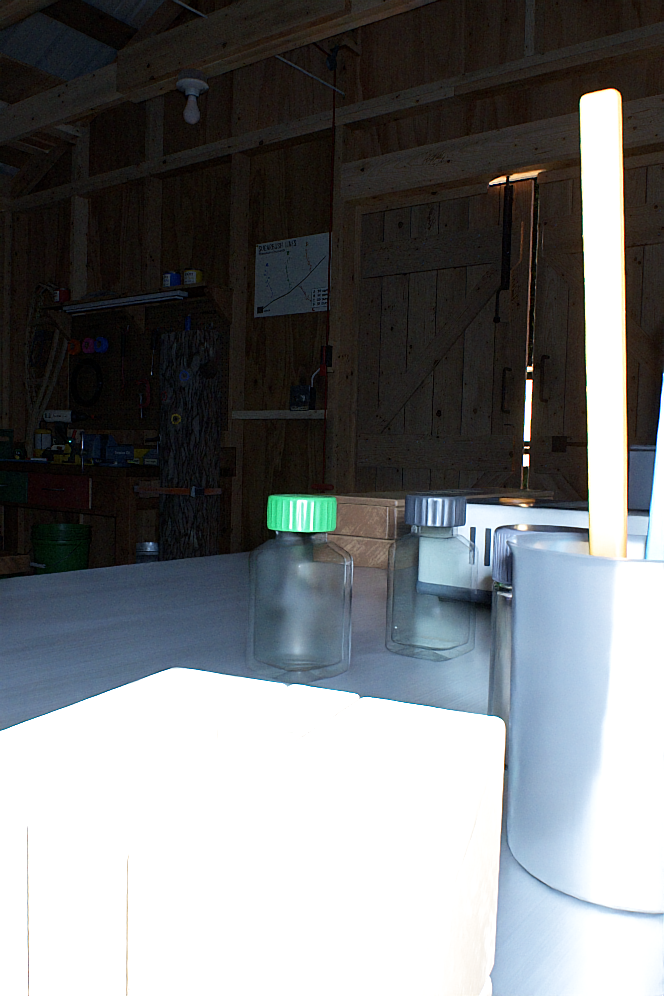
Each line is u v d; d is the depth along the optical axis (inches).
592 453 5.79
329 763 3.80
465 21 127.24
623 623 5.68
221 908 2.77
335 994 2.61
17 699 10.40
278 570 22.55
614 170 5.32
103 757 3.78
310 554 26.32
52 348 185.41
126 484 135.25
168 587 19.24
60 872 3.06
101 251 180.55
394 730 4.28
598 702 5.79
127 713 4.43
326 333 138.65
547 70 116.14
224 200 158.42
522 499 18.74
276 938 2.68
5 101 138.28
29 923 3.14
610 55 110.83
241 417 152.83
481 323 127.85
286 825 3.15
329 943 2.60
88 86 127.05
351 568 23.36
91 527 169.94
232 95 156.45
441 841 3.50
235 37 106.72
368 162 134.51
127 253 175.47
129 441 176.75
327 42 142.95
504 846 6.83
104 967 2.99
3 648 12.99
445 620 16.30
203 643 13.77
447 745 4.08
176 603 17.27
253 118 153.49
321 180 144.60
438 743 4.10
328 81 143.07
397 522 23.19
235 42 106.75
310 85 145.41
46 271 192.61
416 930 3.25
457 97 125.78
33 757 3.75
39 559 165.65
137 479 137.21
